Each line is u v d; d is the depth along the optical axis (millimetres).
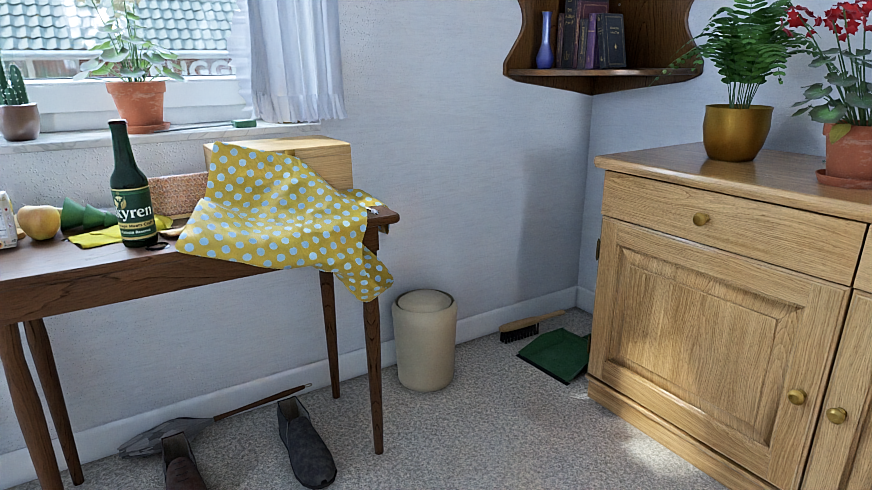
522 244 2049
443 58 1656
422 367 1673
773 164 1299
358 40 1503
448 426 1551
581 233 2205
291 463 1396
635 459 1417
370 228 1228
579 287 2261
